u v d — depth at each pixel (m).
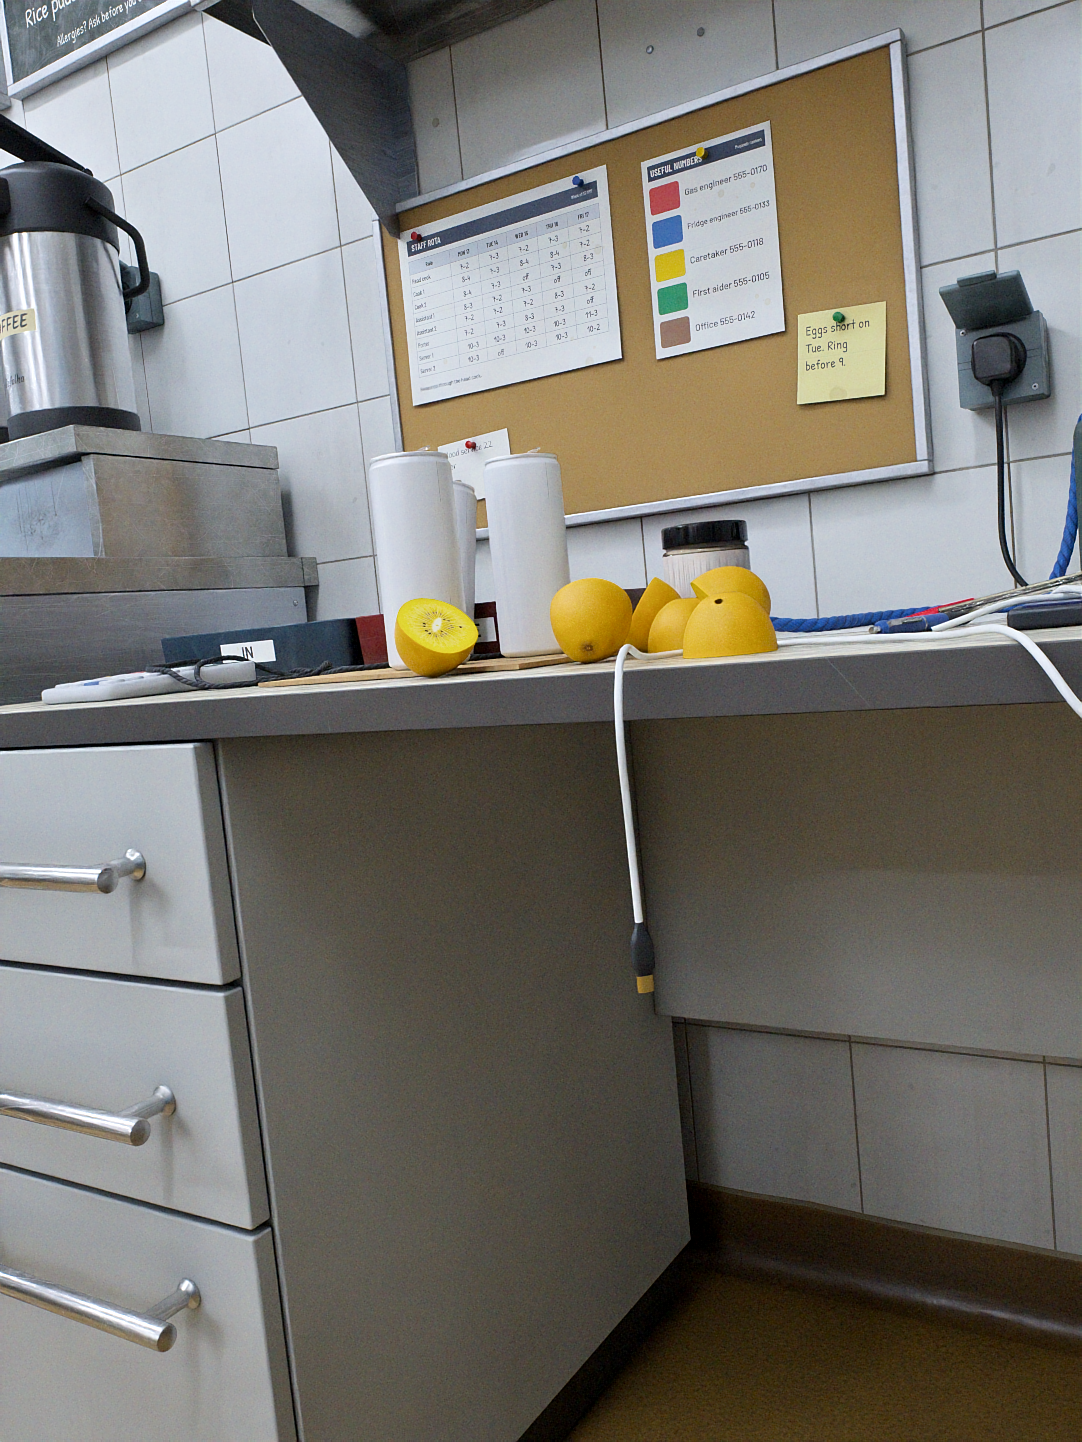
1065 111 1.071
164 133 1.663
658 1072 1.294
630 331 1.307
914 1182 1.274
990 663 0.503
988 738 1.069
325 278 1.544
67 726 0.839
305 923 0.840
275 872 0.817
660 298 1.281
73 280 1.364
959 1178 1.247
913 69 1.135
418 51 1.417
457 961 0.991
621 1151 1.218
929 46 1.125
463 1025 0.995
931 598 1.188
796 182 1.191
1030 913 1.069
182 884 0.785
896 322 1.156
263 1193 0.802
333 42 1.357
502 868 1.052
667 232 1.268
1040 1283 1.211
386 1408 0.896
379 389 1.520
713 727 1.211
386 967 0.913
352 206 1.507
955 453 1.158
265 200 1.581
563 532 0.864
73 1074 0.876
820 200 1.180
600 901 1.198
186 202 1.658
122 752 0.801
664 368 1.291
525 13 1.344
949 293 1.034
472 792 1.017
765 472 1.246
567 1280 1.121
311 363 1.574
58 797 0.844
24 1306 0.951
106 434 1.352
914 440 1.161
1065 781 1.039
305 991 0.838
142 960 0.817
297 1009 0.830
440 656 0.701
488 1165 1.019
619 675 0.561
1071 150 1.073
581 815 1.172
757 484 1.252
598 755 1.205
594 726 1.200
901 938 1.135
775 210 1.204
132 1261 0.867
